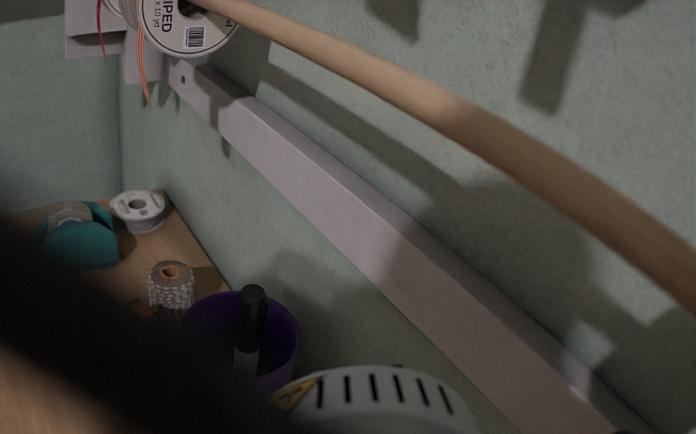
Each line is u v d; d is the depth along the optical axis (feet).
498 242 0.695
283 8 1.046
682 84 0.401
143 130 2.239
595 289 0.559
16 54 2.132
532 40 0.565
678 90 0.407
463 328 0.708
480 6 0.621
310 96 1.035
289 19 0.615
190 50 0.927
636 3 0.421
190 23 0.894
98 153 2.726
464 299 0.697
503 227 0.682
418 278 0.776
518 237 0.661
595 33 0.481
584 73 0.511
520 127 0.619
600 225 0.305
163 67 1.632
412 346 0.914
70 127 2.538
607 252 0.535
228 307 1.173
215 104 1.315
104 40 1.515
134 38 1.513
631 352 0.515
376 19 0.810
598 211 0.305
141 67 0.918
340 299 1.099
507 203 0.667
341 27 0.895
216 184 1.583
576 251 0.578
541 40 0.553
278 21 0.620
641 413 0.503
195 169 1.724
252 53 1.209
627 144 0.482
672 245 0.260
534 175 0.349
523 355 0.614
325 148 1.029
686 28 0.381
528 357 0.606
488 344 0.669
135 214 1.806
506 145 0.368
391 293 0.843
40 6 2.065
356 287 1.037
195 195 1.778
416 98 0.441
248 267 1.499
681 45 0.390
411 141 0.811
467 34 0.656
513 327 0.635
